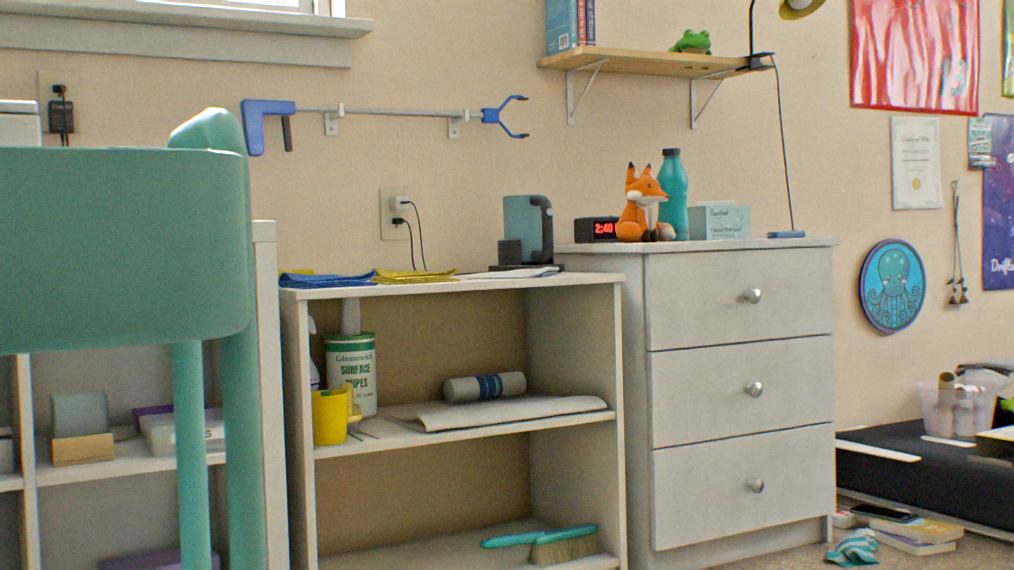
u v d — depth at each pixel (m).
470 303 2.271
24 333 0.358
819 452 2.295
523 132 2.359
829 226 2.846
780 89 2.742
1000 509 2.297
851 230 2.888
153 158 0.377
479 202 2.308
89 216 0.367
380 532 2.182
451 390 2.173
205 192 0.388
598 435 2.090
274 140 2.075
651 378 2.061
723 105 2.647
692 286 2.104
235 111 2.035
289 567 1.834
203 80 2.003
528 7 2.355
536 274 1.941
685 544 2.114
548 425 1.955
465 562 2.048
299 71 2.097
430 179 2.247
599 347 2.070
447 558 2.077
